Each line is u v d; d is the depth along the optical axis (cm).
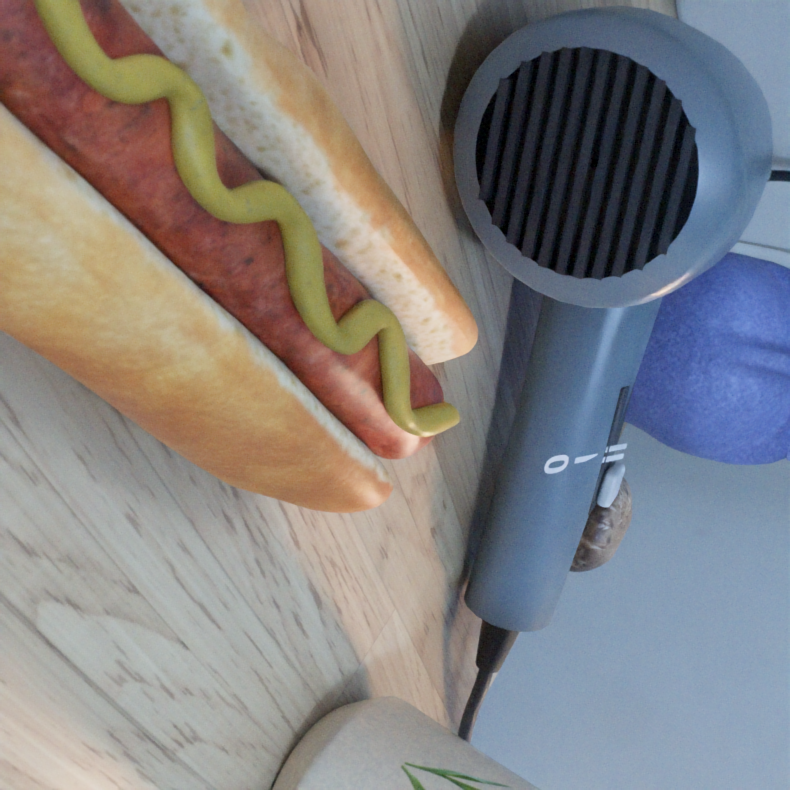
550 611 32.3
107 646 18.9
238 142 13.9
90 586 18.2
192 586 21.0
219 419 14.9
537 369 29.8
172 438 15.6
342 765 24.9
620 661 45.6
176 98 11.2
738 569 47.3
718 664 43.9
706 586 47.2
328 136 14.2
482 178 24.0
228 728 23.4
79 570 17.9
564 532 30.7
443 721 35.7
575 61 22.6
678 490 51.9
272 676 24.6
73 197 10.7
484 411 32.1
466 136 24.1
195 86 11.2
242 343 13.9
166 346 13.1
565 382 29.0
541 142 23.9
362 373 16.6
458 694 36.3
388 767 24.8
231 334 13.6
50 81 10.0
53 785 18.2
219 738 23.1
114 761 19.8
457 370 29.7
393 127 23.7
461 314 18.9
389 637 30.0
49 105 10.3
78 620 18.1
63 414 16.7
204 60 12.2
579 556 37.7
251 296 14.3
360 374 16.6
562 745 43.3
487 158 23.7
